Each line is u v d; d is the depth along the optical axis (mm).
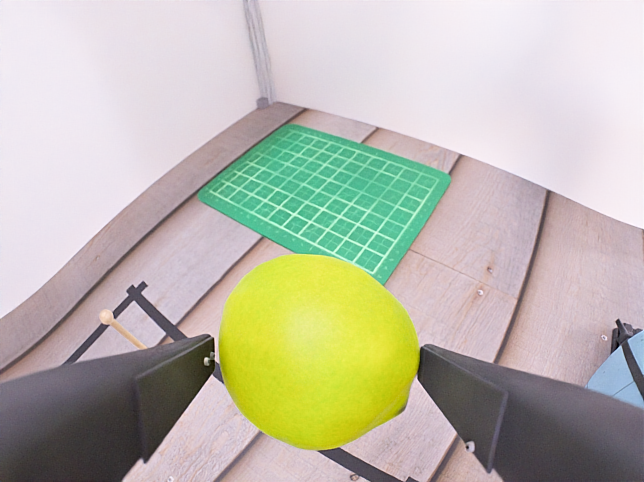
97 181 419
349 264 112
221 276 375
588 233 358
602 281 310
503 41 326
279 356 86
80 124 361
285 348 86
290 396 83
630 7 247
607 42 266
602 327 275
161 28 395
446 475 215
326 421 83
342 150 506
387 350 88
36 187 340
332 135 537
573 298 303
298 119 587
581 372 250
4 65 279
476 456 60
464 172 454
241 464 237
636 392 93
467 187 433
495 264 348
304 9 458
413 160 480
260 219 426
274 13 493
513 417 51
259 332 90
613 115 298
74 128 356
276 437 93
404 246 376
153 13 373
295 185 462
